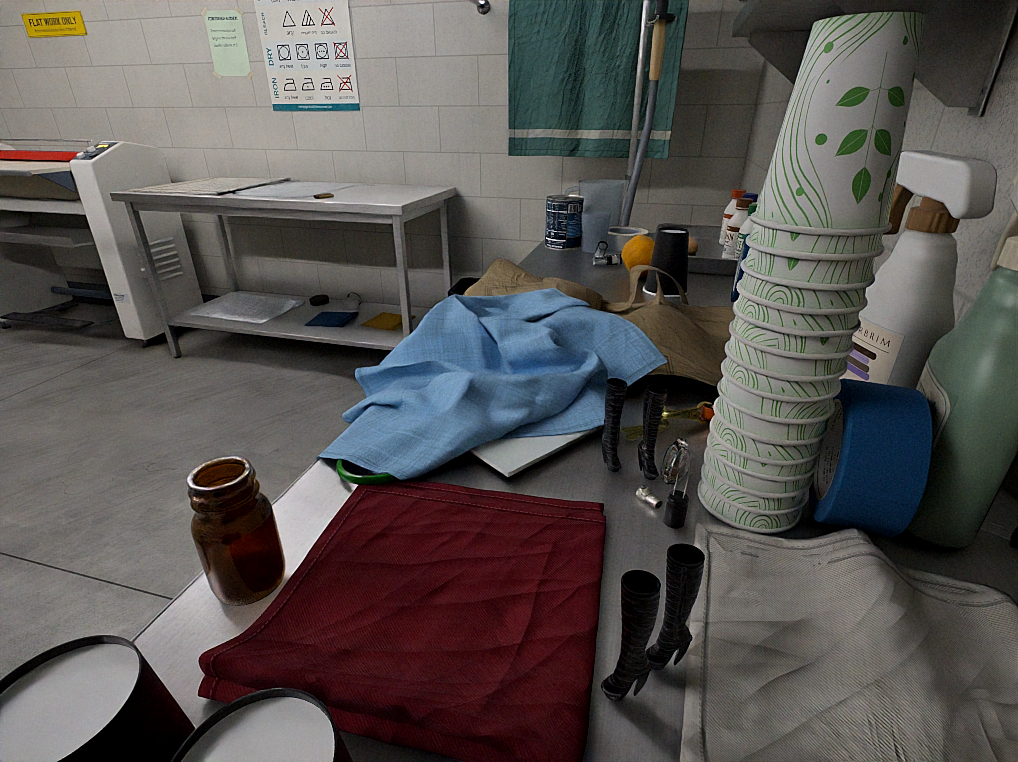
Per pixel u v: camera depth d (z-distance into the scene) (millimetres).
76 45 2906
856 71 283
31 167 2567
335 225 2957
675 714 286
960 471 362
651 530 413
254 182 2779
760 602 347
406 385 629
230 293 3208
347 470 482
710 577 365
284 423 2286
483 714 264
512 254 2756
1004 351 334
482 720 260
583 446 516
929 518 384
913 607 326
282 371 2746
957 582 362
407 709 262
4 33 2992
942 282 436
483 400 533
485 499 441
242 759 172
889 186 306
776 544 393
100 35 2843
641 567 379
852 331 340
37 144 3262
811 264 322
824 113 296
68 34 2885
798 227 316
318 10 2491
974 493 363
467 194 2684
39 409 2398
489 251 2783
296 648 307
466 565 375
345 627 330
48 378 2678
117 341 3111
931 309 440
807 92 302
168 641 326
